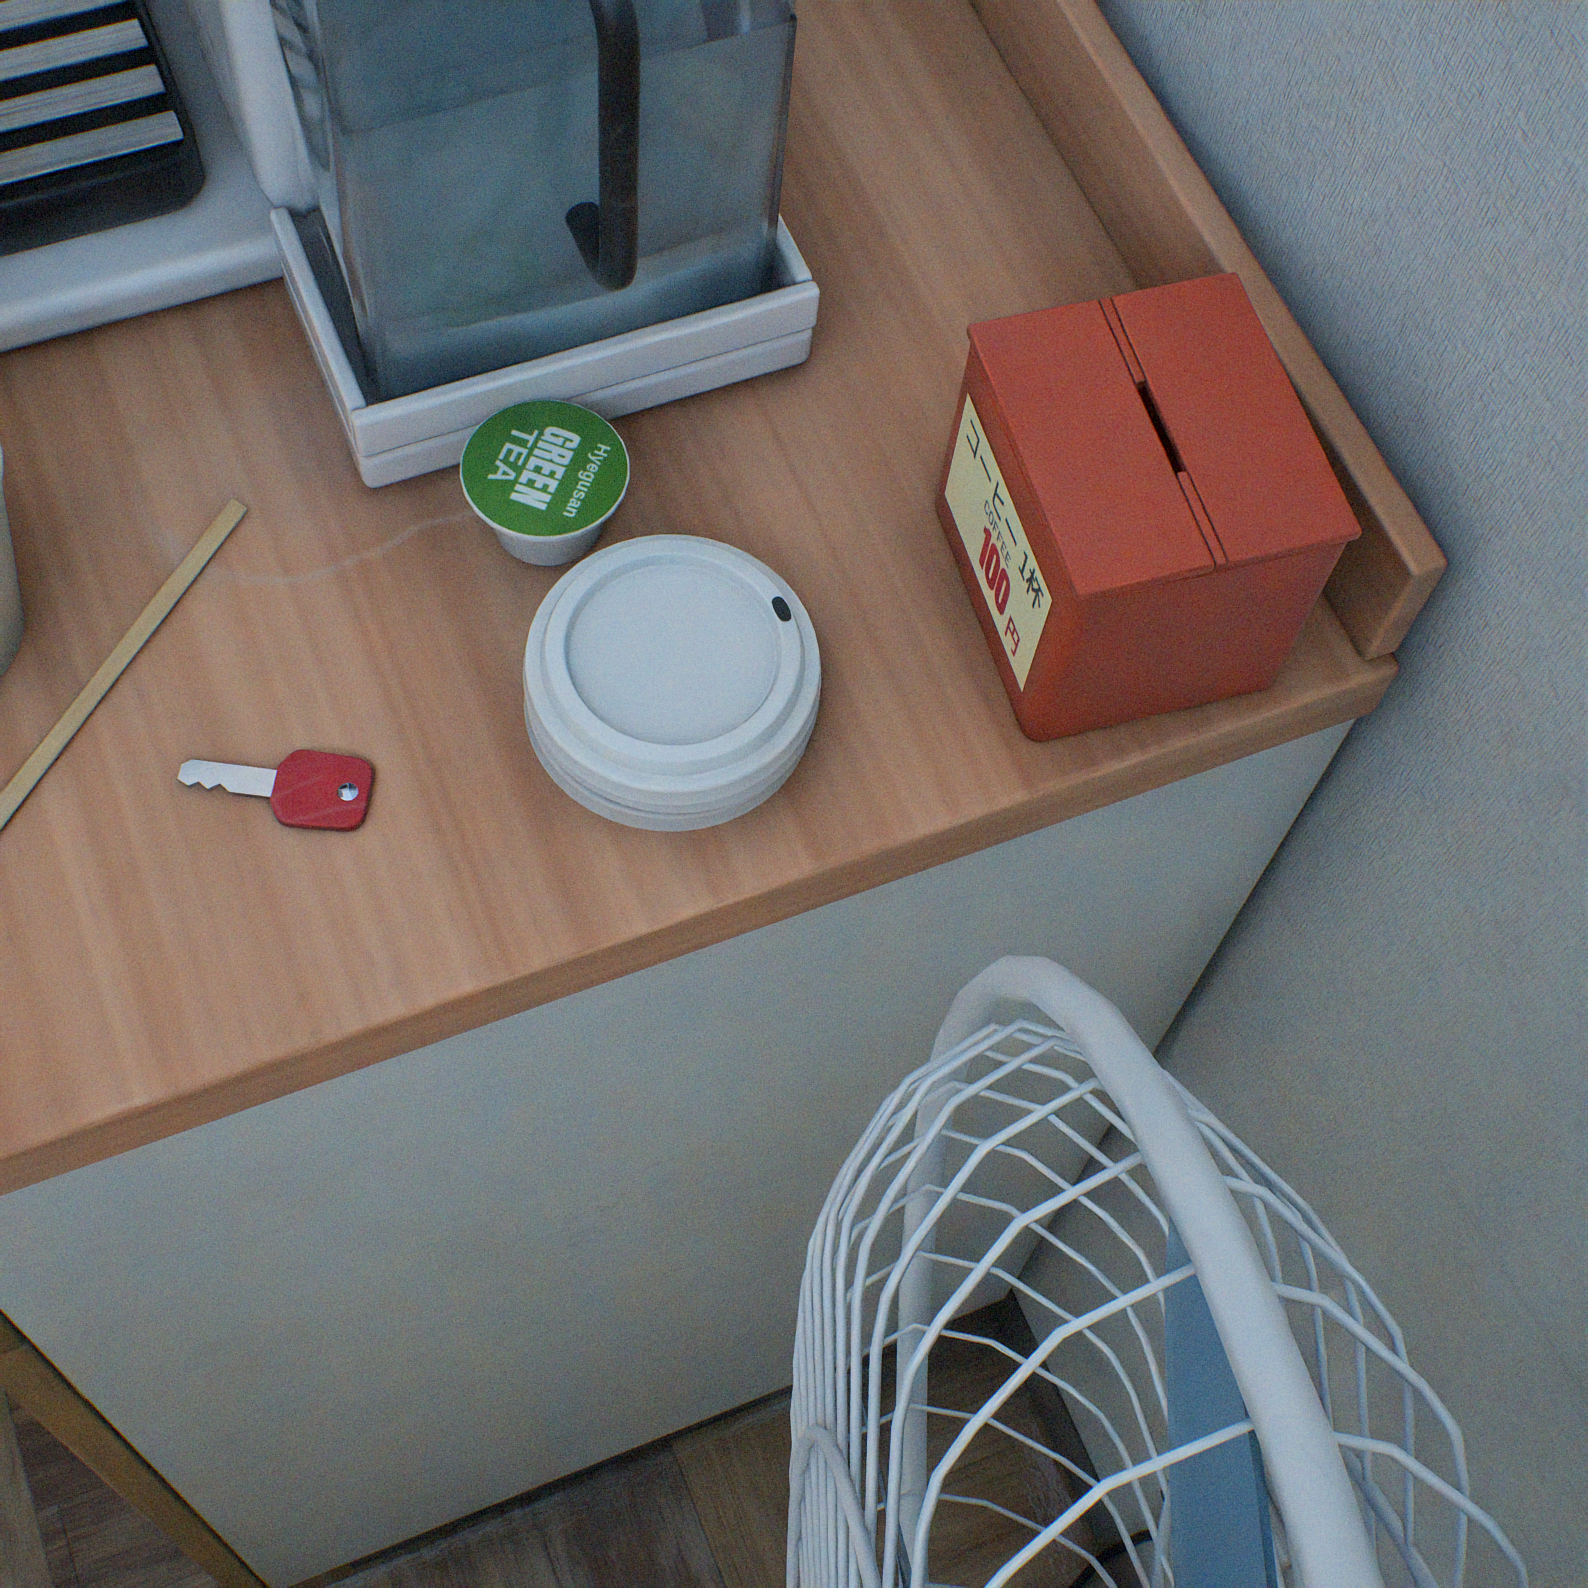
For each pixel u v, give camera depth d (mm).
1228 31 681
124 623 658
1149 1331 1158
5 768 634
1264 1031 896
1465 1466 302
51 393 693
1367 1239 867
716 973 689
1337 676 675
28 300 682
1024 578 620
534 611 668
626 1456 1380
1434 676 688
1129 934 821
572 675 625
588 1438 1233
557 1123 752
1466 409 627
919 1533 297
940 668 668
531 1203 818
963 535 667
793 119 763
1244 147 694
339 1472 1069
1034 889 737
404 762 643
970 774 652
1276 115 671
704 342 678
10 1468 1360
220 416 693
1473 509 639
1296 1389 250
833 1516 388
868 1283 511
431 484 686
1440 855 720
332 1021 606
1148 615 603
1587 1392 741
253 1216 714
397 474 675
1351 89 630
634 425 701
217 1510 1038
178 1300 756
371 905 622
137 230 696
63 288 685
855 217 745
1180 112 724
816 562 682
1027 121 769
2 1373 757
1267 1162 937
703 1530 1368
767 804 644
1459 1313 812
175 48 731
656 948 638
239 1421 919
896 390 713
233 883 623
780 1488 1382
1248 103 683
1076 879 745
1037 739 655
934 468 701
